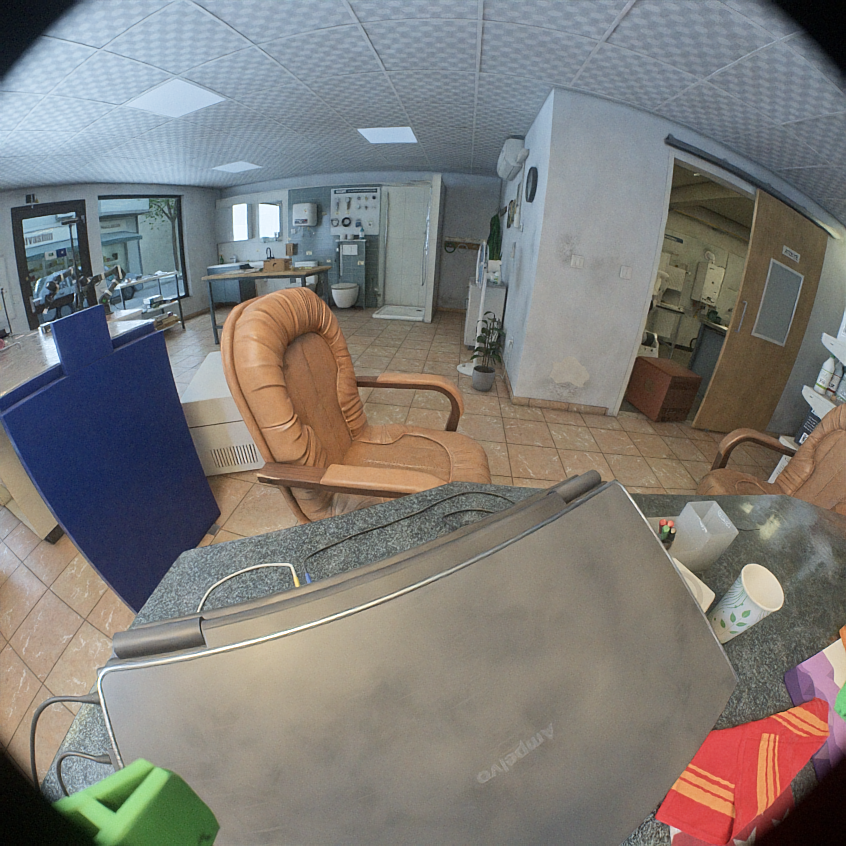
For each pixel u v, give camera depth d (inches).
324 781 3.72
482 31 36.81
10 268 59.85
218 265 197.33
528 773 4.38
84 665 22.03
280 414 28.68
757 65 17.47
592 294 80.53
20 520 36.48
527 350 91.07
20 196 52.11
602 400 95.34
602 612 7.36
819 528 16.86
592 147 61.09
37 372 19.72
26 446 17.23
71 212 82.08
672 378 87.09
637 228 69.41
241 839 2.29
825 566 13.20
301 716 4.55
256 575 15.35
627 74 39.54
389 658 5.80
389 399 97.11
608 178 64.44
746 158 49.91
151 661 4.19
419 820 3.44
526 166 94.12
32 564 30.40
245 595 14.16
